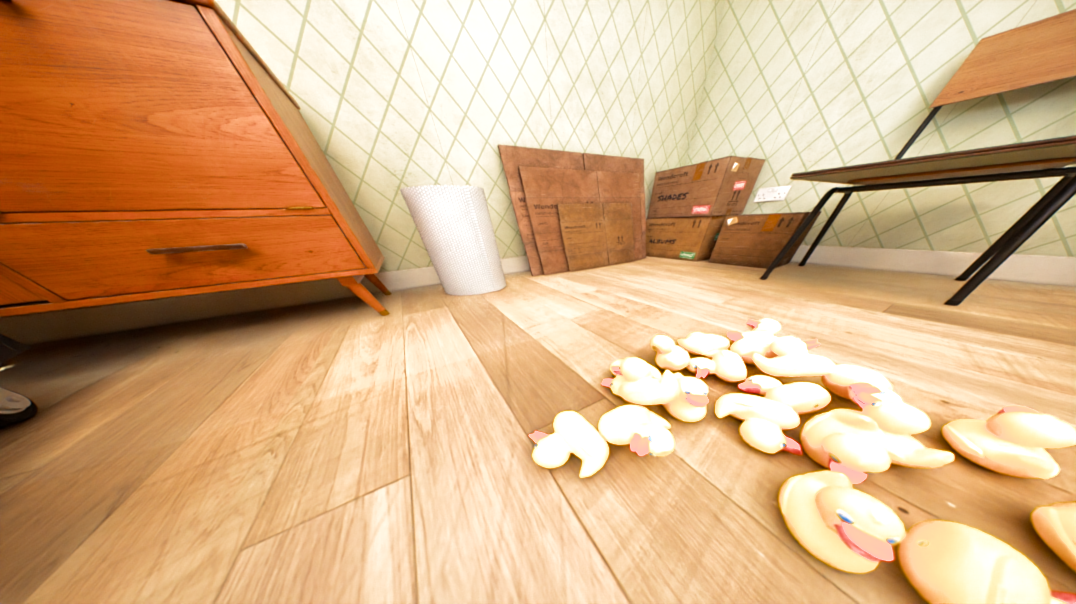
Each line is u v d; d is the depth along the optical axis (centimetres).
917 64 83.1
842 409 31.0
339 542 22.7
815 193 114.8
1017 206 79.2
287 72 67.5
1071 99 67.7
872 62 89.7
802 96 106.3
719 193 120.0
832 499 18.8
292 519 24.6
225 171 46.8
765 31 107.3
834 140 104.0
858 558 17.7
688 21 110.7
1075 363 41.9
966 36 75.2
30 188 38.6
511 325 68.3
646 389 30.4
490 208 113.5
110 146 39.9
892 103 89.7
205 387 46.9
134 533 24.1
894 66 86.6
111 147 40.0
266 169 49.1
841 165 105.2
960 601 15.4
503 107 95.1
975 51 71.1
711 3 111.2
